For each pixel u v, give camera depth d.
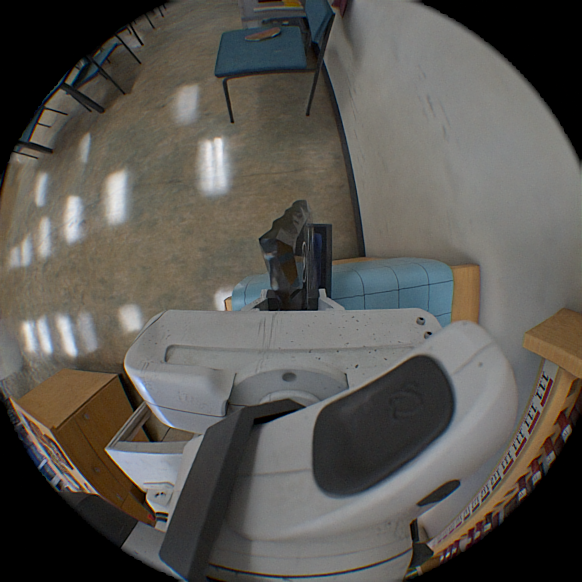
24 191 1.025
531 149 0.162
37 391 0.754
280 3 0.559
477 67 0.164
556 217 0.159
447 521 0.323
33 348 1.300
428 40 0.224
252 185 1.201
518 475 0.110
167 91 1.054
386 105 0.580
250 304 0.180
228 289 1.281
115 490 0.690
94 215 1.171
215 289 1.278
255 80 1.083
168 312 0.154
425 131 0.447
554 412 0.093
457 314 0.399
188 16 0.836
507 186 0.256
